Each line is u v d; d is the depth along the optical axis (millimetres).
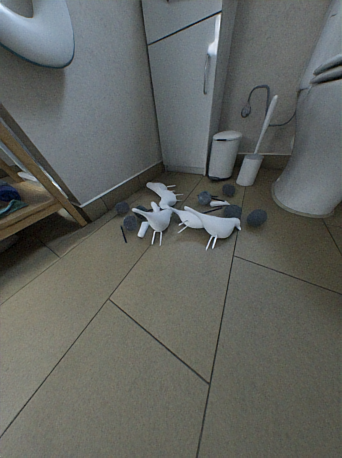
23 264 445
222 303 296
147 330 273
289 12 501
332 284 303
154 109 755
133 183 759
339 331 242
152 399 205
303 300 285
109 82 499
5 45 266
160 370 228
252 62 621
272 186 674
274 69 603
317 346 231
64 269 412
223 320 272
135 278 364
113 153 599
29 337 283
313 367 213
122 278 368
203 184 785
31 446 185
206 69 521
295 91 615
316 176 408
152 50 585
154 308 302
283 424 178
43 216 440
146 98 680
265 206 557
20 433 193
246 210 549
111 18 448
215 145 687
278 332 250
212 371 222
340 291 291
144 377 223
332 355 221
